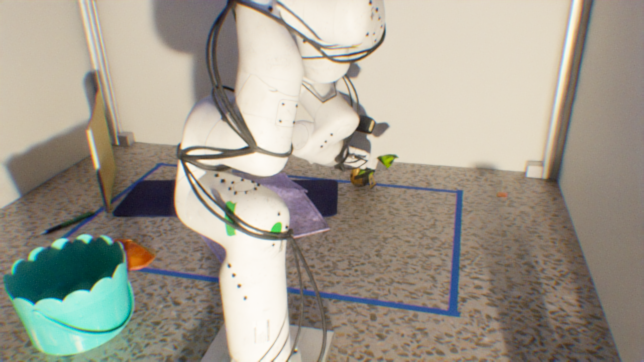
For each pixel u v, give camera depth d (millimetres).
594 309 958
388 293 1011
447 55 1407
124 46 1628
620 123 948
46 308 827
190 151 726
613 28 1045
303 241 1185
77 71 1588
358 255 1130
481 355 861
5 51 1332
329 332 898
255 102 650
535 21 1321
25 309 832
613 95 1004
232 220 672
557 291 1006
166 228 1251
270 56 639
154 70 1638
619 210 911
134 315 970
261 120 653
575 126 1285
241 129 636
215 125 684
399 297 999
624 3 991
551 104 1397
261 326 746
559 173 1418
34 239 1220
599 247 1007
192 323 946
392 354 867
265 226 673
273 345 771
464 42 1383
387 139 1551
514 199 1344
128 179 1504
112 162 1518
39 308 826
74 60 1571
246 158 666
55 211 1340
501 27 1346
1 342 915
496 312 955
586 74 1225
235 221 670
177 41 1578
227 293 733
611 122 1001
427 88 1458
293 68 653
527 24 1329
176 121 1699
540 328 916
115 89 1702
